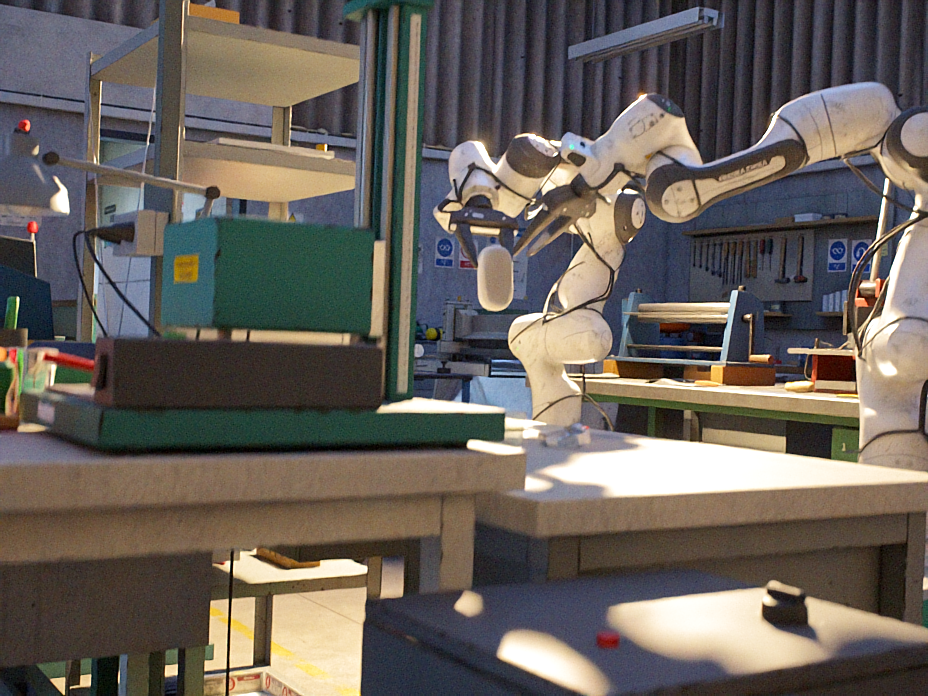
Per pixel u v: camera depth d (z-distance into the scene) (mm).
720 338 8333
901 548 1570
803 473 1565
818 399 2943
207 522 1040
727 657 923
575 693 823
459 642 950
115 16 6891
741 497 1358
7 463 923
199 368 1012
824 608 1115
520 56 8410
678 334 8684
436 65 8052
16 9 6569
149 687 2113
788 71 8258
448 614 1033
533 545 1277
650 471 1518
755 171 1935
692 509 1318
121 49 2535
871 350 1898
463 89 8225
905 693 977
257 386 1040
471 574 1189
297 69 2584
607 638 941
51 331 2583
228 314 1129
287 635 3806
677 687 844
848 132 1937
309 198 7537
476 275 8222
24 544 959
